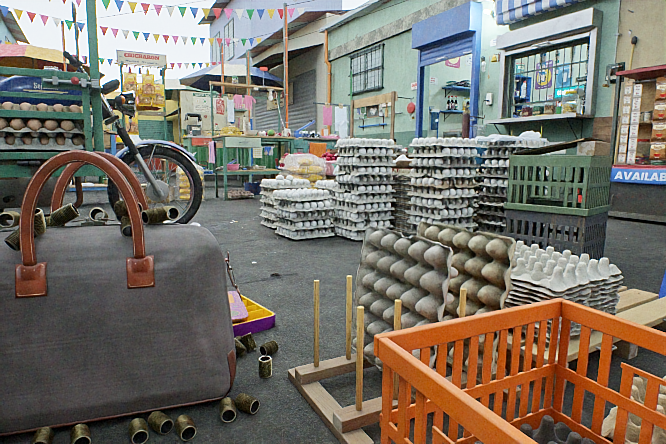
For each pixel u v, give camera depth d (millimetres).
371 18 6993
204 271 825
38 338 716
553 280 925
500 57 4852
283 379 947
